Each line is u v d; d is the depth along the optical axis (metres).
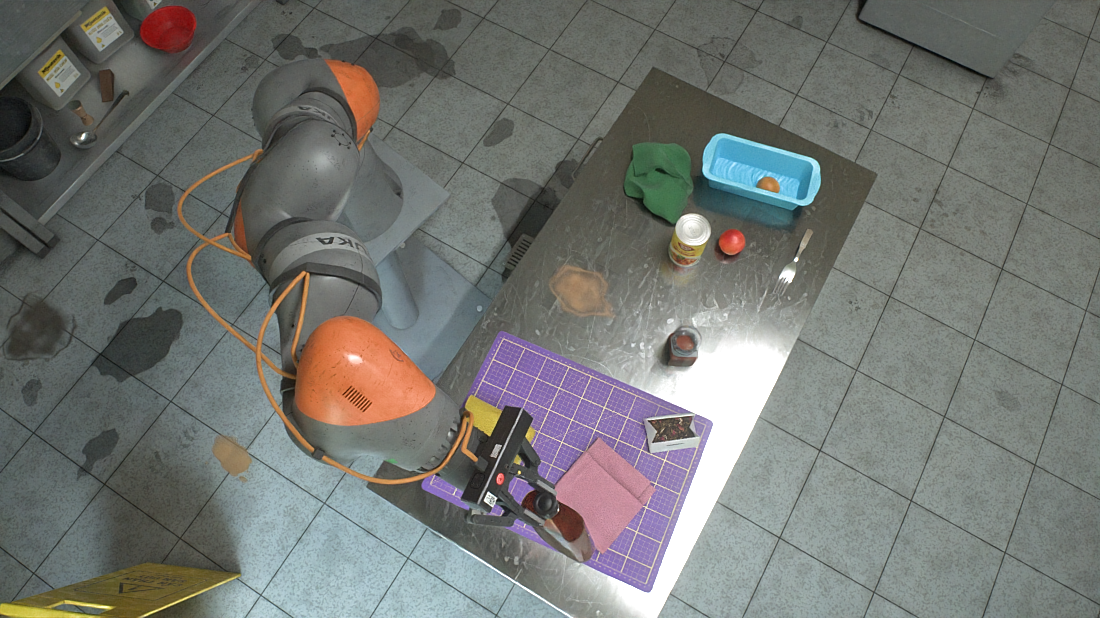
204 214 2.627
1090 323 2.513
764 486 2.290
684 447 1.519
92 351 2.426
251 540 2.208
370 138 1.887
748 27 2.986
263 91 1.420
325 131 1.099
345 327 0.843
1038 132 2.813
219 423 2.342
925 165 2.746
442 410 0.891
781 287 1.664
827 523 2.250
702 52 2.932
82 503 2.241
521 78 2.872
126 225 2.607
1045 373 2.442
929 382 2.425
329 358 0.812
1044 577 2.195
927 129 2.809
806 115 2.824
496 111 2.811
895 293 2.545
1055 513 2.267
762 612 2.151
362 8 2.997
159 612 2.127
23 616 1.577
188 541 2.204
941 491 2.290
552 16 2.993
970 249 2.614
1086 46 2.981
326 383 0.814
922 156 2.762
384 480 0.881
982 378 2.432
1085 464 2.327
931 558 2.214
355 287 0.962
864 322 2.503
